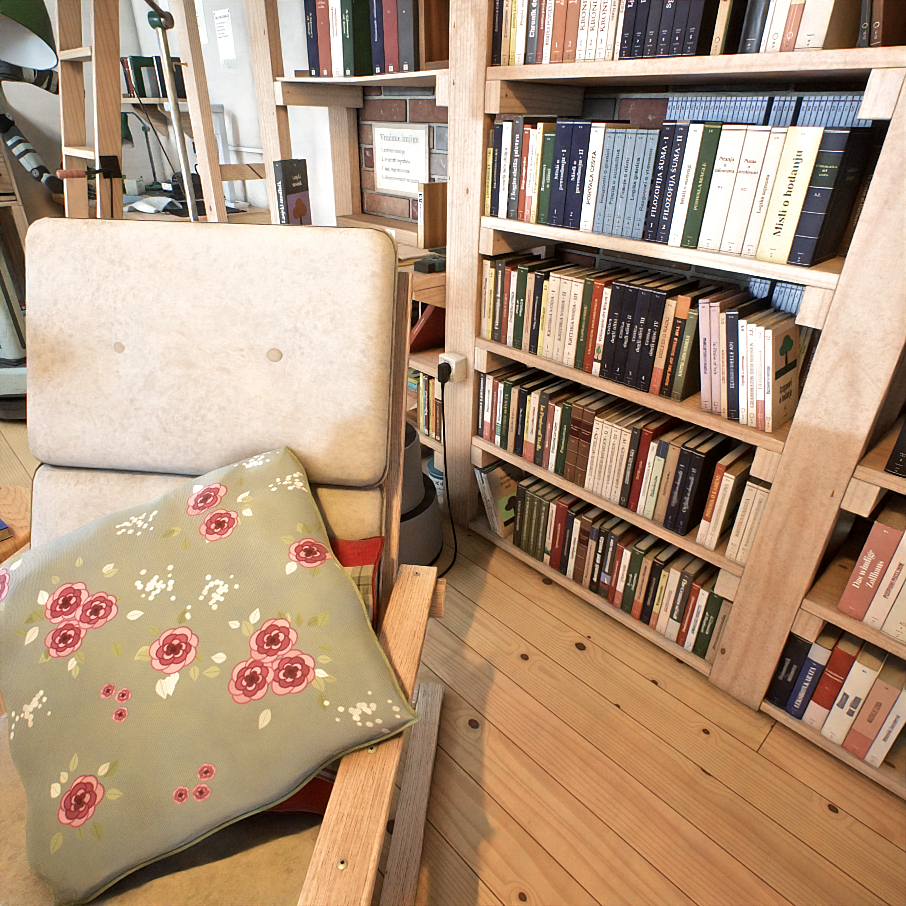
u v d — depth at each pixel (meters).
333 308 0.816
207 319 0.828
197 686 0.630
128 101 3.045
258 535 0.722
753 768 1.217
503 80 1.294
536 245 1.567
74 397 0.857
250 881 0.642
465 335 1.617
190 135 3.013
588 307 1.330
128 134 3.019
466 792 1.162
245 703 0.625
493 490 1.785
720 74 1.013
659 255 1.160
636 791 1.170
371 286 0.813
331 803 0.609
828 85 1.143
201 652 0.646
